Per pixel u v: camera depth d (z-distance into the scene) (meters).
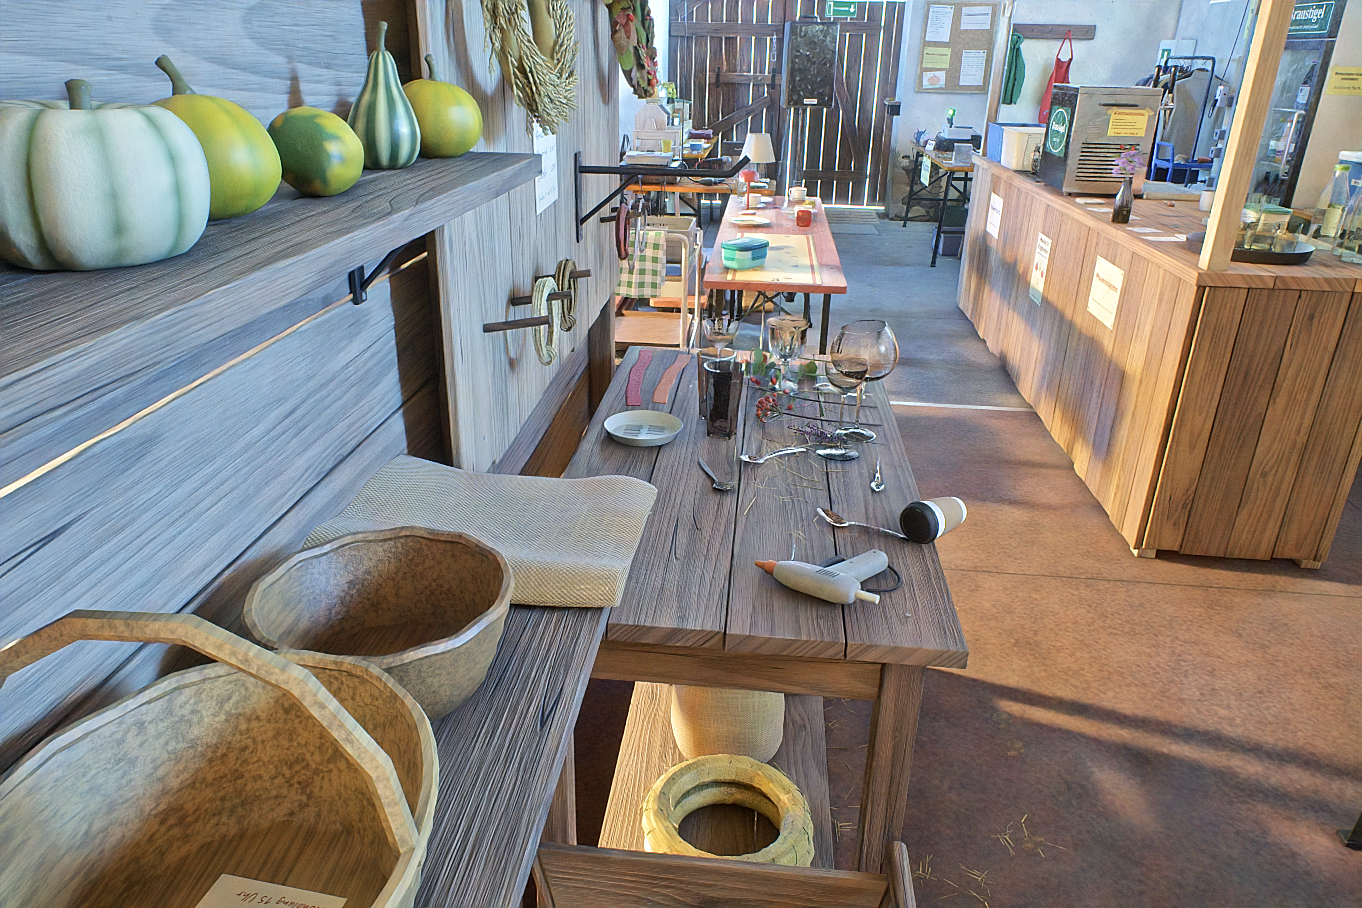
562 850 1.259
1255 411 2.851
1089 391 3.569
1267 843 1.972
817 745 1.958
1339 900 1.841
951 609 1.264
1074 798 2.081
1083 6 8.461
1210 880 1.880
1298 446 2.880
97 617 0.426
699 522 1.483
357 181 0.758
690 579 1.322
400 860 0.463
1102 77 8.666
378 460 1.081
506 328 1.197
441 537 0.828
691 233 3.859
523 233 1.372
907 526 1.429
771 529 1.467
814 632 1.207
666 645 1.290
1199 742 2.261
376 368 1.060
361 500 1.019
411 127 0.821
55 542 0.586
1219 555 3.046
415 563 0.837
